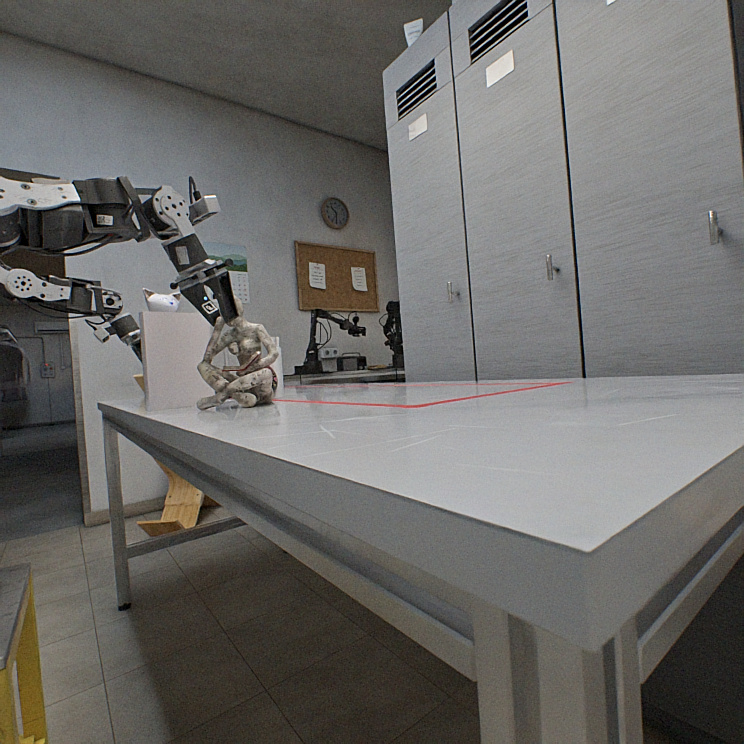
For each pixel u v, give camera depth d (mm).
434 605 182
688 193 755
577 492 154
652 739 842
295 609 1424
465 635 160
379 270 3836
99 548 2082
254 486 295
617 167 847
